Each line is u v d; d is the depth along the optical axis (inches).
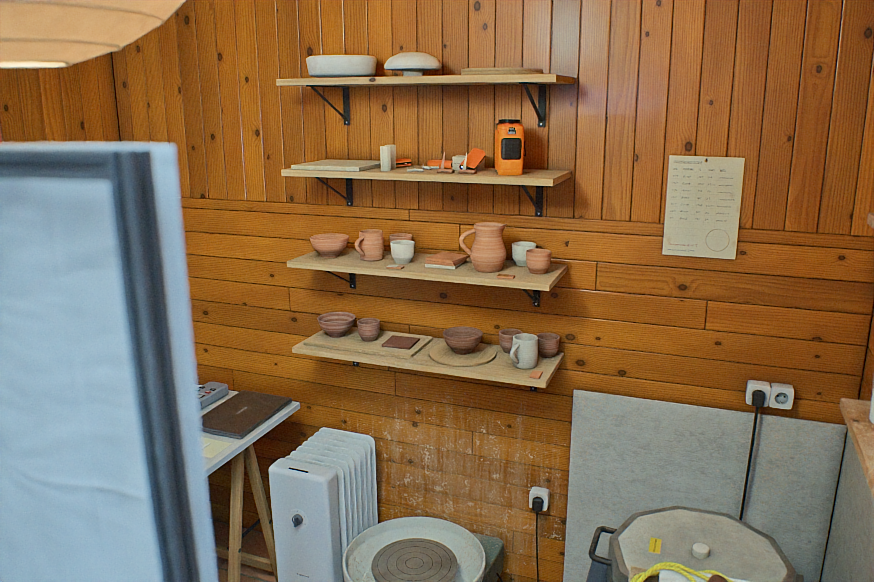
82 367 20.10
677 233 82.84
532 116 85.97
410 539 94.15
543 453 96.51
